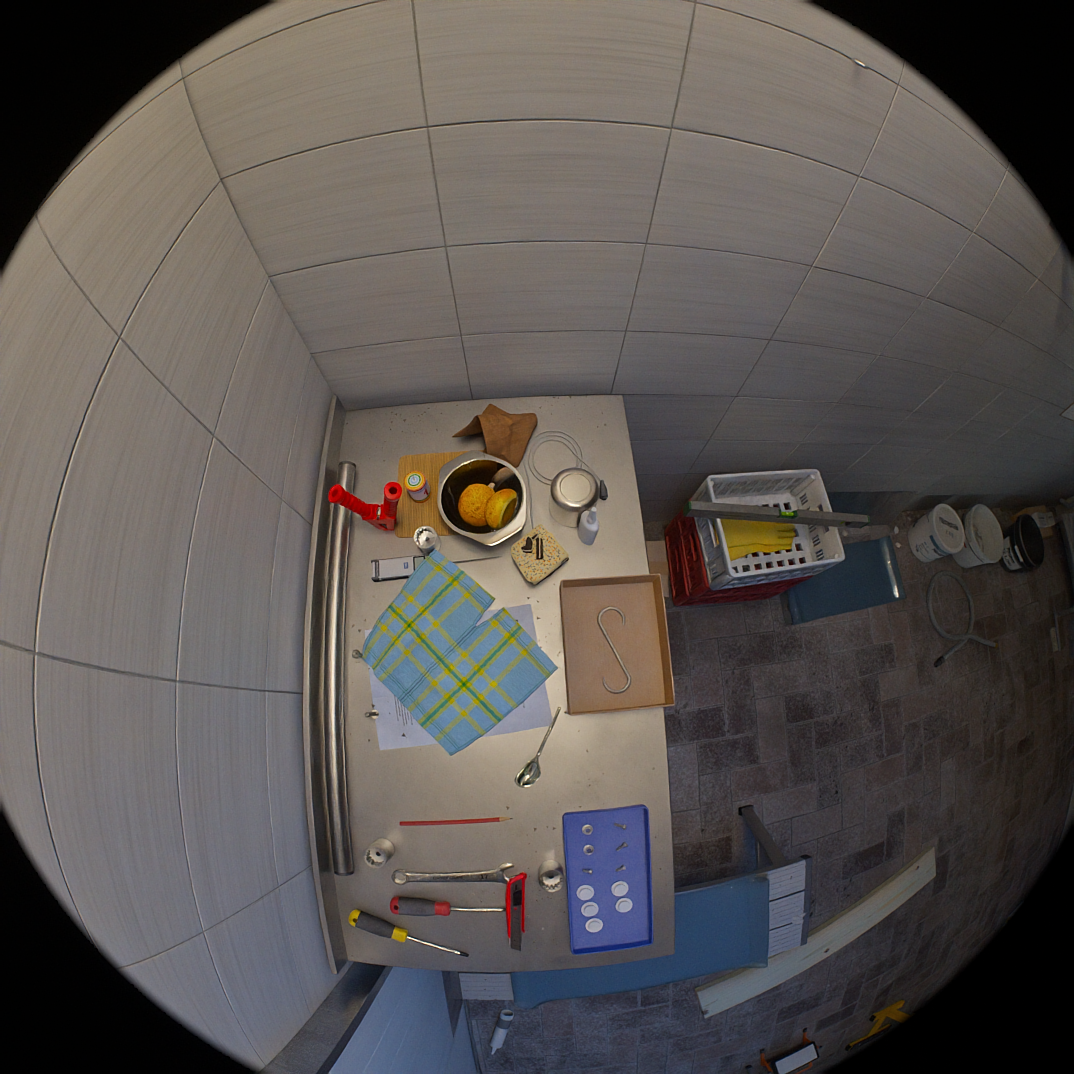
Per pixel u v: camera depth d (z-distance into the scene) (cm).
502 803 69.0
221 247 44.8
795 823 139.1
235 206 45.3
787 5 18.9
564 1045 107.0
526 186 51.4
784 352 85.0
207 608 47.2
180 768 37.0
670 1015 111.8
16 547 19.5
